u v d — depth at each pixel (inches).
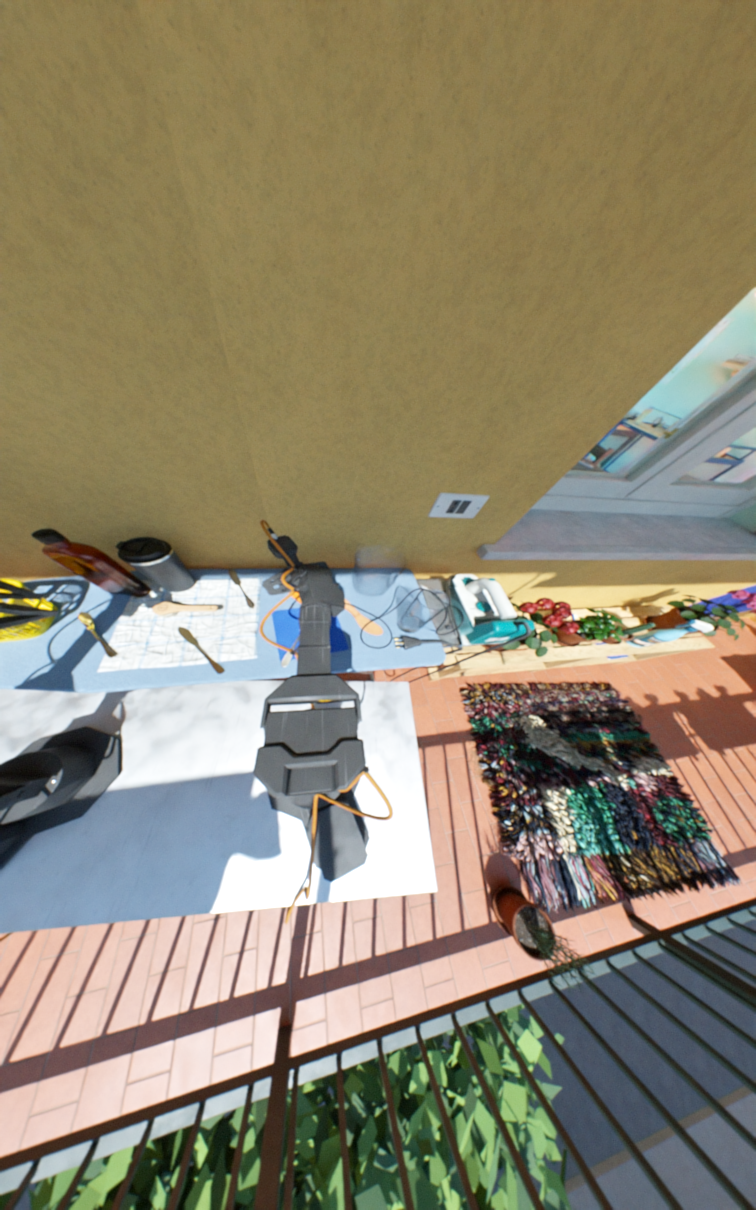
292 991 29.47
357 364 12.69
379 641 23.01
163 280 9.75
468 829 40.59
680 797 46.73
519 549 28.50
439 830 40.06
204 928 31.44
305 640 13.05
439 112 7.49
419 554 29.00
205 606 21.95
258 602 23.97
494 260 10.12
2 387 12.12
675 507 37.80
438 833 39.82
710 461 81.90
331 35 6.52
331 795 18.50
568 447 18.24
